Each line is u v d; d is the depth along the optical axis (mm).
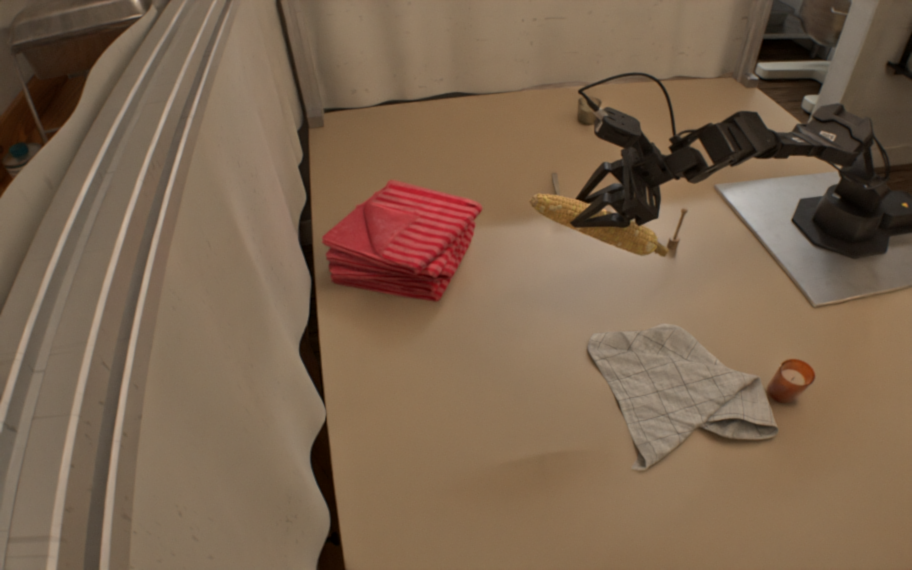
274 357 689
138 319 206
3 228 224
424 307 1031
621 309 1016
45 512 125
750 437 809
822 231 1128
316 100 1476
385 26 1412
